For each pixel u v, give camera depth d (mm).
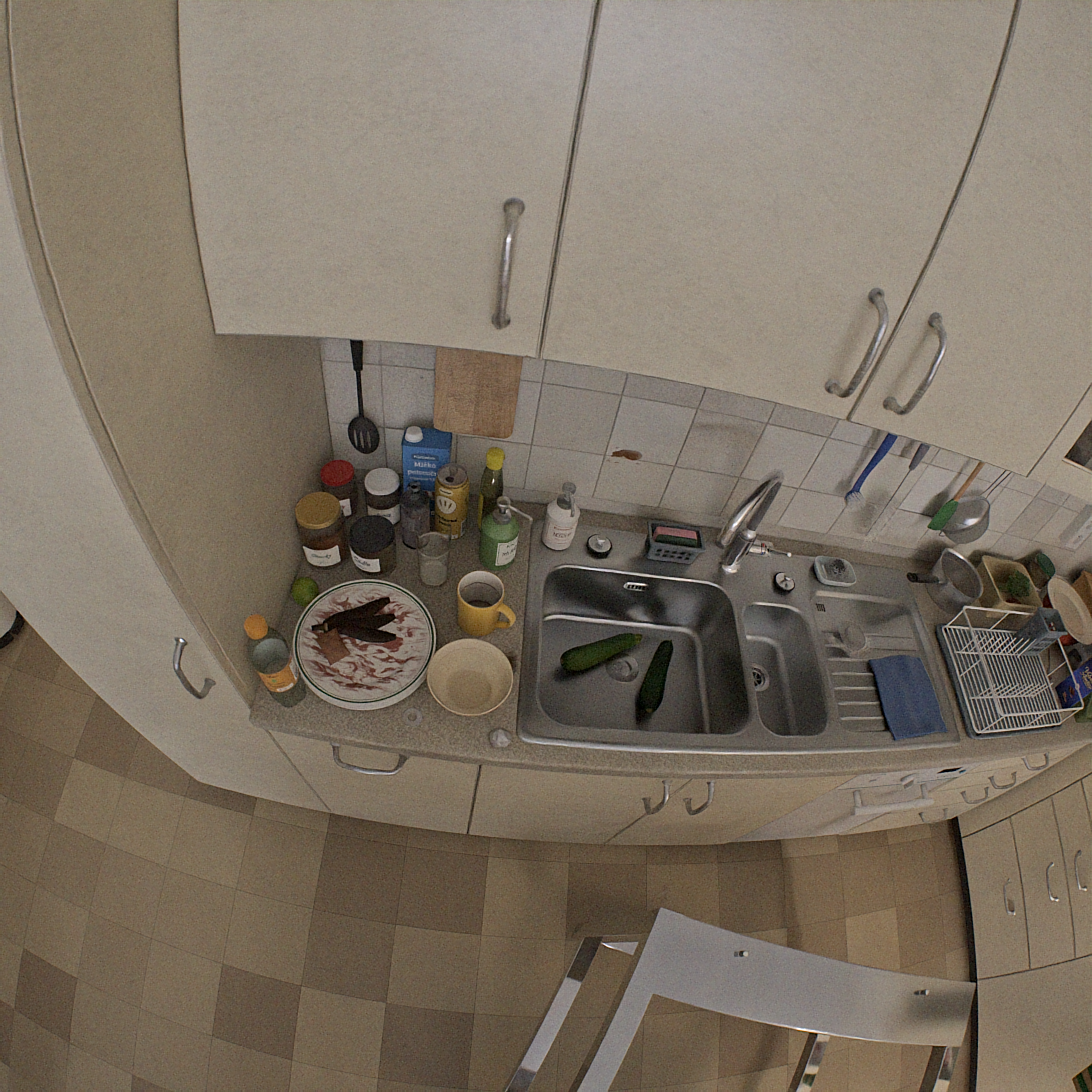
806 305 518
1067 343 463
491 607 933
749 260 490
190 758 1217
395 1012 1175
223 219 477
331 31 335
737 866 1553
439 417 1023
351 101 391
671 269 510
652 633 1252
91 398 393
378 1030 1130
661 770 873
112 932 1127
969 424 594
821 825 1385
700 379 608
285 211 476
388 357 986
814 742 921
